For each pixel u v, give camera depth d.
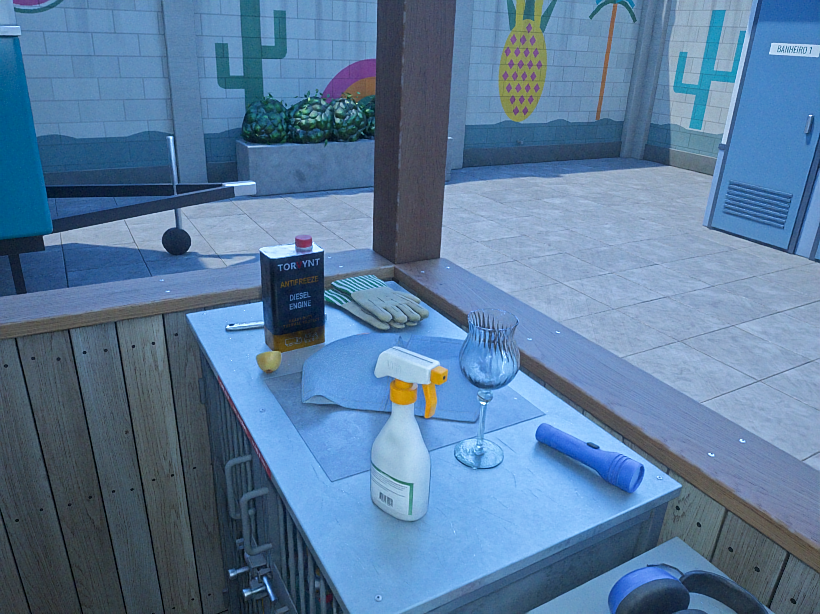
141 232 5.055
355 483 0.850
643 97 9.193
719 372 3.268
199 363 1.459
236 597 1.619
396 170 1.533
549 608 0.767
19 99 2.832
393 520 0.787
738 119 5.484
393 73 1.468
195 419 1.507
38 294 1.340
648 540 0.909
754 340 3.653
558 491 0.852
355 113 6.522
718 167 5.768
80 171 6.000
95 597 1.548
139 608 1.629
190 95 6.175
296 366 1.141
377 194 1.645
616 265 4.804
